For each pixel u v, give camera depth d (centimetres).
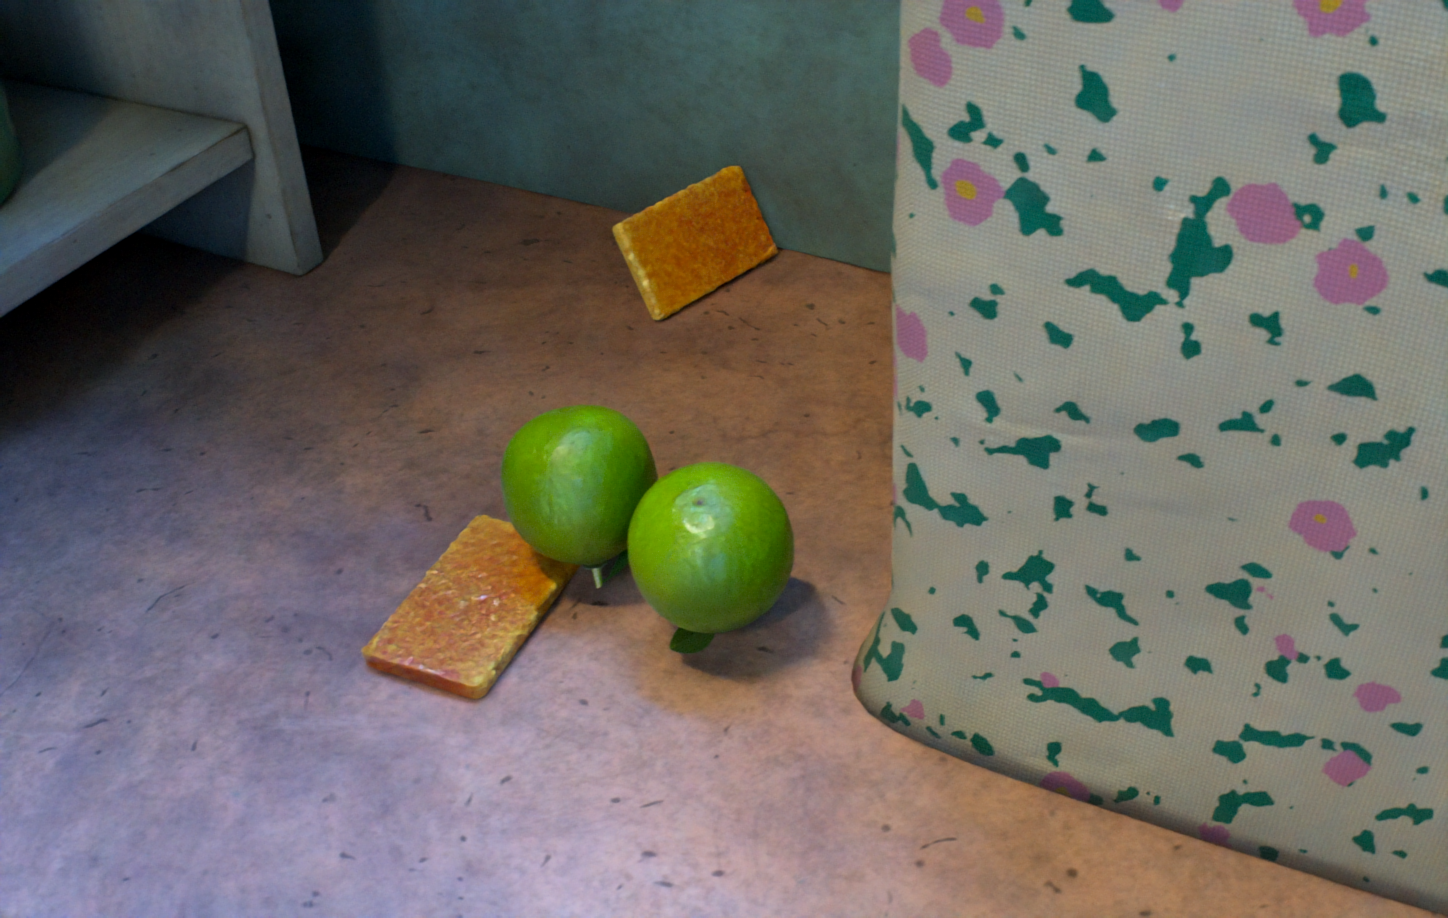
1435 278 29.7
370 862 42.7
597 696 47.8
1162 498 36.8
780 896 41.3
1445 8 26.9
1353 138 29.4
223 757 46.1
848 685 47.8
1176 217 32.4
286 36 78.8
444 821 43.9
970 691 43.9
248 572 53.3
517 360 63.9
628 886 41.7
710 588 44.9
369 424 60.5
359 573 53.1
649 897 41.4
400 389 62.5
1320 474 33.9
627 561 52.0
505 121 74.9
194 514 56.1
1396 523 33.3
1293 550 35.4
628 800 44.3
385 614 51.3
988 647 42.8
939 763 45.0
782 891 41.4
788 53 64.4
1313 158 30.1
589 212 74.8
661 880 41.9
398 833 43.5
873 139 64.8
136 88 68.5
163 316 68.3
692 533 44.9
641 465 49.2
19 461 59.4
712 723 46.7
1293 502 34.7
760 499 45.8
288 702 48.0
